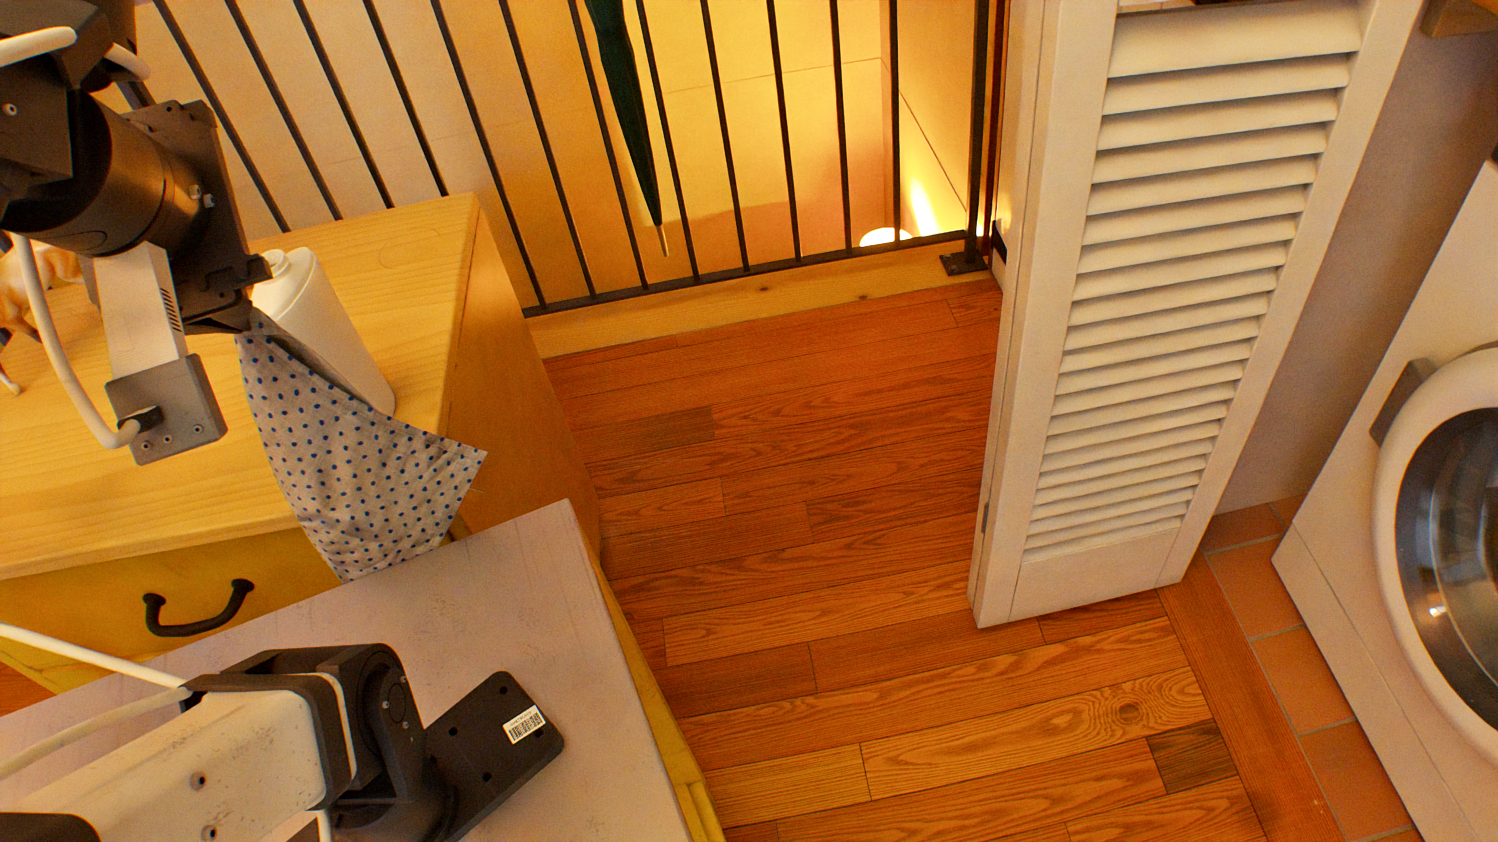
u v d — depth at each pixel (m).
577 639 0.569
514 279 2.792
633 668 0.778
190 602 0.761
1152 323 0.837
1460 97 0.804
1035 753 1.120
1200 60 0.625
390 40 2.163
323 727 0.365
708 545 1.399
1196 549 1.294
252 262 0.384
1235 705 1.124
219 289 0.380
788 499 1.443
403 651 0.573
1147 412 0.934
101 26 0.247
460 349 0.811
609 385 1.661
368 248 0.898
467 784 0.497
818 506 1.428
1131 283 0.789
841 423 1.540
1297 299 0.836
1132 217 0.740
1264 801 1.033
